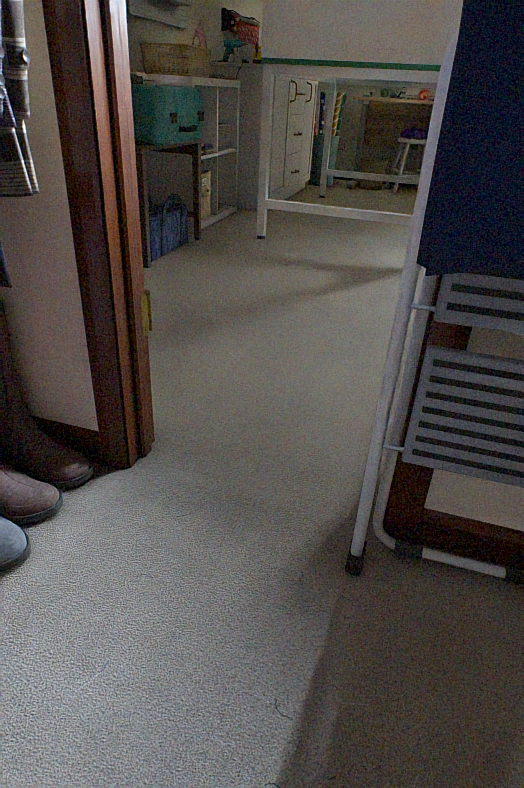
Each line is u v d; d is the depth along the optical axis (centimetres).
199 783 66.4
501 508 96.0
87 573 93.7
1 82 67.0
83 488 113.1
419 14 235.0
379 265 273.8
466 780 68.3
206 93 308.9
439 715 75.3
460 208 54.4
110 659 80.0
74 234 93.7
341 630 86.4
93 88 82.1
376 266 271.9
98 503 109.3
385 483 92.2
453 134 51.7
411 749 71.2
